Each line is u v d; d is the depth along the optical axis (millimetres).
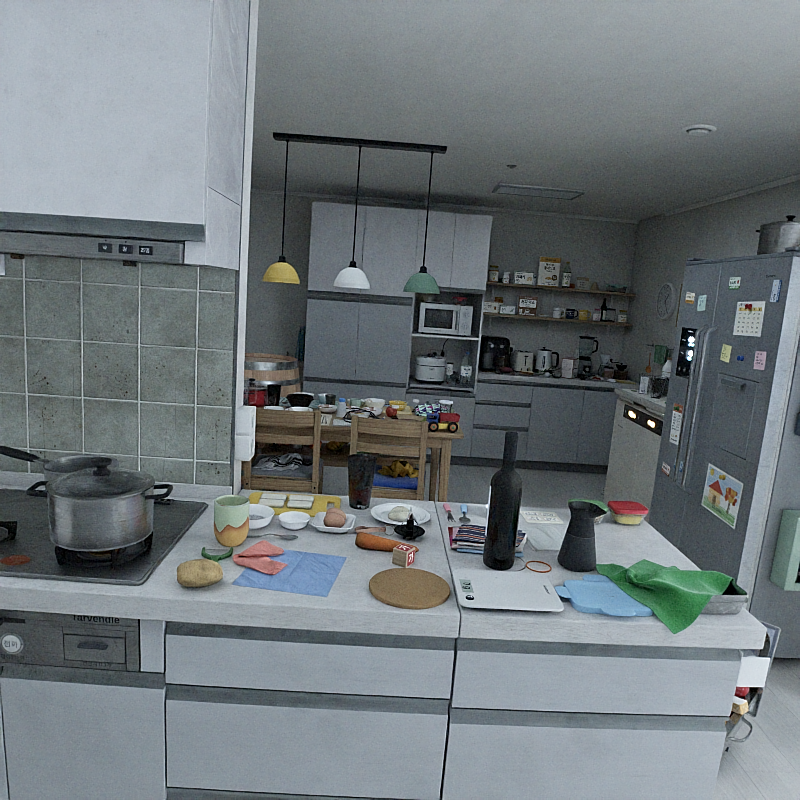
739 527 2629
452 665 1280
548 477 5437
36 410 1747
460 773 1326
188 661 1263
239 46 1521
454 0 1777
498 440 5531
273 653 1265
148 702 1277
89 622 1239
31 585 1218
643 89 2372
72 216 1337
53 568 1280
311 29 2054
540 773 1332
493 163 3894
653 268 5410
